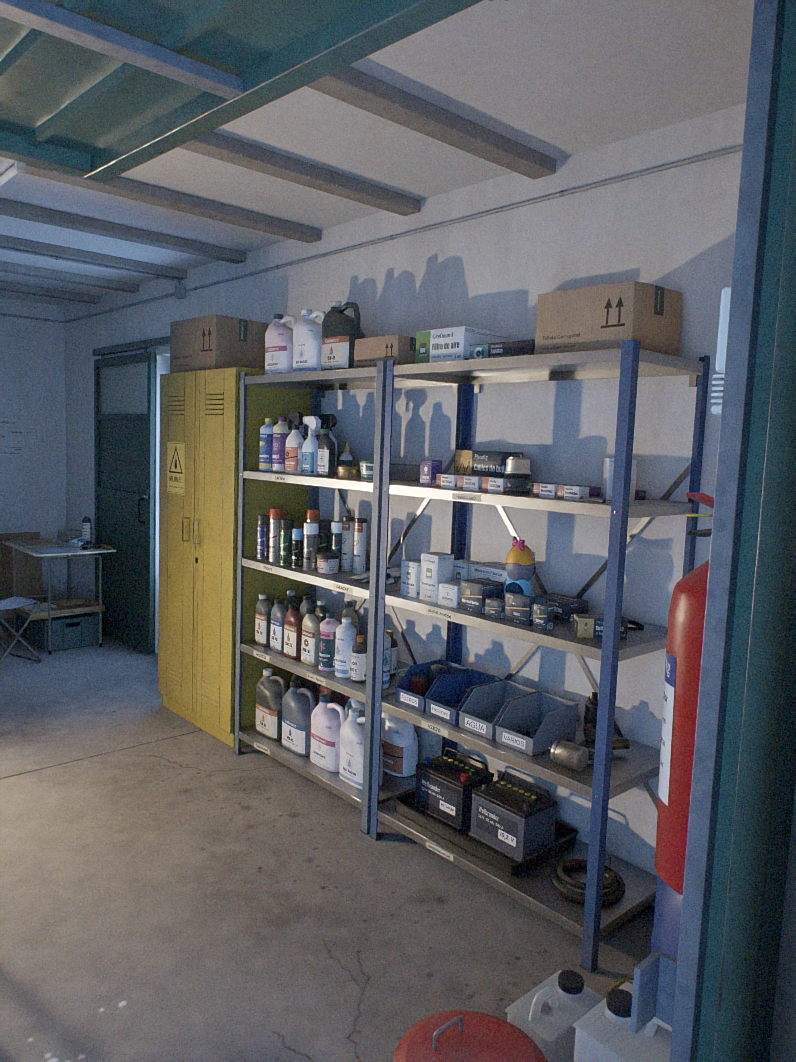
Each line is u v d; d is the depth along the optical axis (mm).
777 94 672
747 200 681
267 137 2663
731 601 714
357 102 2249
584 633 2320
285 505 3857
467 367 2528
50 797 3229
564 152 2700
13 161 2728
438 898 2611
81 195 3392
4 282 5416
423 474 2783
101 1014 2034
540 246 2835
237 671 3701
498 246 2981
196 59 1116
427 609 2714
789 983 720
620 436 2118
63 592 6647
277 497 3820
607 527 2676
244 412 3601
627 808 2664
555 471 2828
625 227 2577
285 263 4042
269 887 2639
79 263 4441
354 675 3131
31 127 1433
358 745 3138
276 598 3582
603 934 2298
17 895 2541
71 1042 1937
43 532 6486
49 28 982
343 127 2555
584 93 2249
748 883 694
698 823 740
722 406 705
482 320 3057
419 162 2846
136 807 3170
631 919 2533
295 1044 1957
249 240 4056
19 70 1161
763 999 708
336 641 3199
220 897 2571
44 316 6318
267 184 3154
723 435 706
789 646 664
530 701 2668
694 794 741
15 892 2557
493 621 2500
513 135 2569
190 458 3964
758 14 668
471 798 2848
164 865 2750
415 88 2256
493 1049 1412
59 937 2338
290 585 3926
